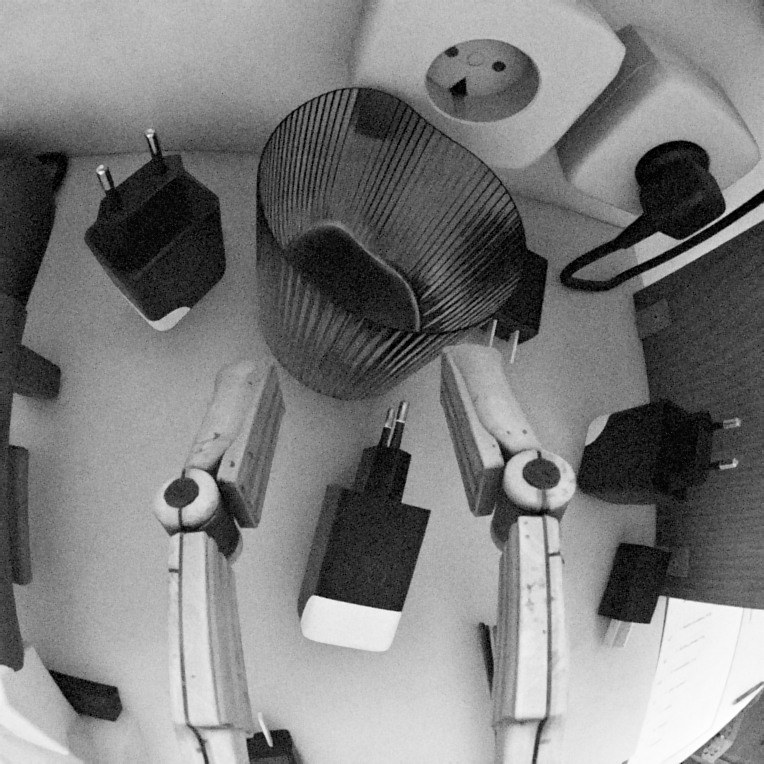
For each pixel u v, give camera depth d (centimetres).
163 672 13.3
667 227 14.2
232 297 18.0
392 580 12.7
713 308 18.0
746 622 34.9
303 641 15.4
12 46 8.6
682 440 15.0
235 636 5.2
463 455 7.7
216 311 17.7
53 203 12.5
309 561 15.4
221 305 17.8
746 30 7.8
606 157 14.3
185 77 14.3
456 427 8.2
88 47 10.8
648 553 18.0
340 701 14.9
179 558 5.2
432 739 15.3
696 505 18.3
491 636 17.3
